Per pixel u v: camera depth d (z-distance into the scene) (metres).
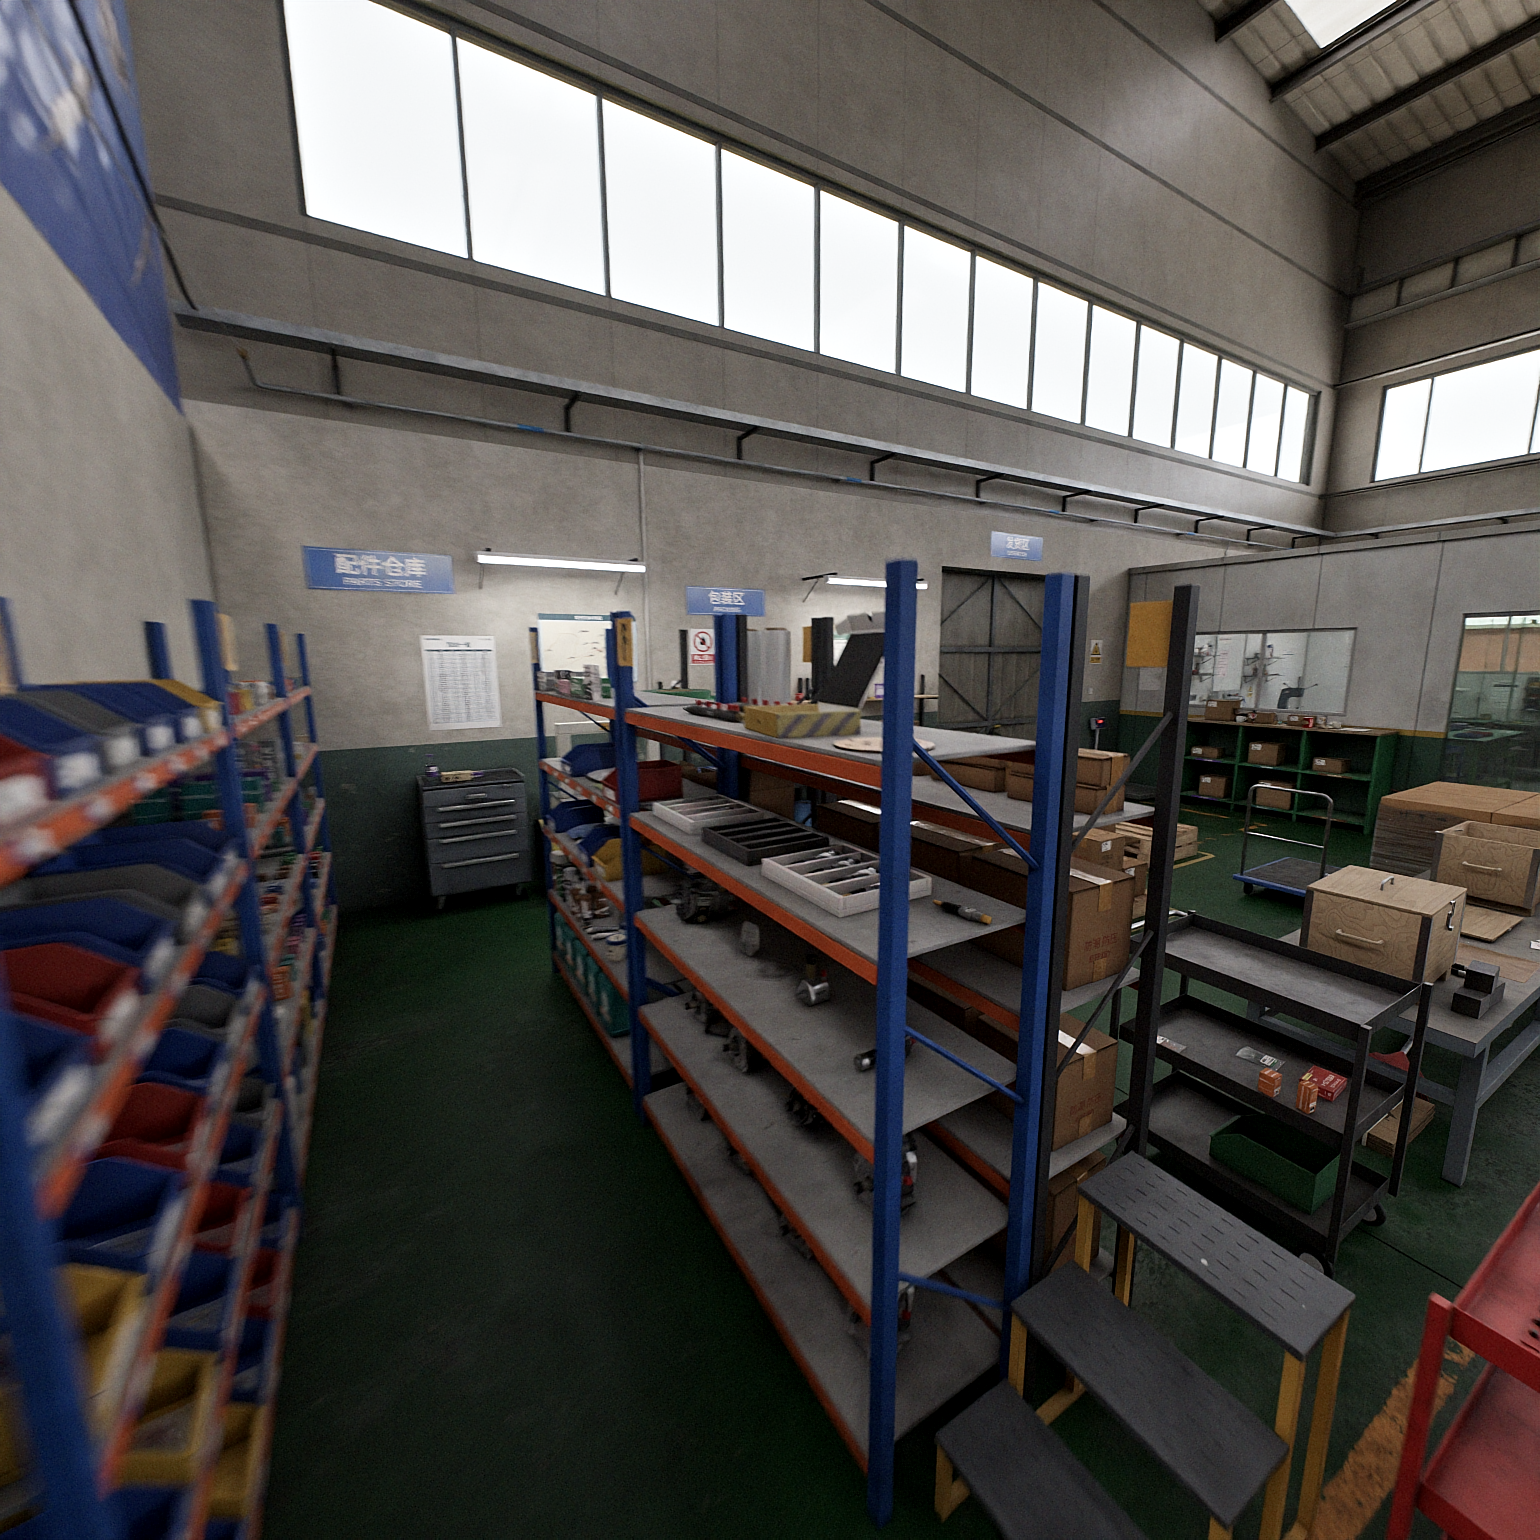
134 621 2.784
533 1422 1.644
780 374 6.101
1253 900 5.075
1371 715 7.087
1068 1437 1.607
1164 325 8.881
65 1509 0.755
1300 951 2.317
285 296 4.272
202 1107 1.333
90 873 1.398
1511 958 2.763
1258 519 10.007
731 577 6.133
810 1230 1.578
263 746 2.989
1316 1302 1.307
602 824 3.582
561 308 5.099
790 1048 1.639
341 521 4.584
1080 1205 1.600
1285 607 7.660
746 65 5.556
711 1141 2.395
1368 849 6.366
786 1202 1.668
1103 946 1.707
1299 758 7.679
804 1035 1.695
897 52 6.252
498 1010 3.558
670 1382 1.733
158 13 3.819
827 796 2.906
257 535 4.366
